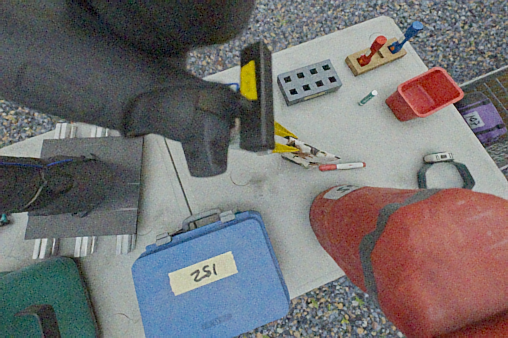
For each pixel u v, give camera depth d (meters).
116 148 0.477
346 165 0.486
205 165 0.188
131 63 0.131
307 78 0.517
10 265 0.455
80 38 0.113
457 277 0.139
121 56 0.127
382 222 0.207
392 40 0.559
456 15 1.499
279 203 0.484
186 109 0.164
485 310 0.125
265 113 0.157
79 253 0.435
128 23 0.105
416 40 1.449
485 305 0.127
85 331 0.390
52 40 0.104
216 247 0.344
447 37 1.448
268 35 1.456
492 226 0.158
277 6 1.522
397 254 0.171
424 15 1.489
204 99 0.171
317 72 0.522
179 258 0.341
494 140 0.869
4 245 0.465
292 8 1.512
